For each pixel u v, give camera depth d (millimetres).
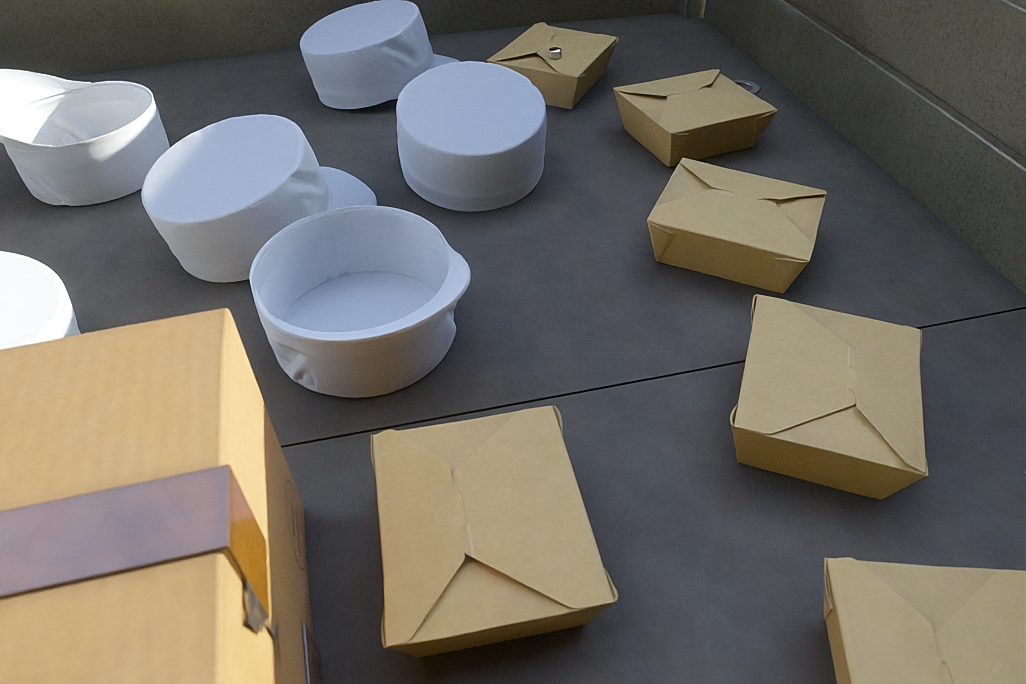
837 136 1037
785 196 795
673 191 821
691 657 495
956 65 814
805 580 536
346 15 1123
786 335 641
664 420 651
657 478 605
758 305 673
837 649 465
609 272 807
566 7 1350
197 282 800
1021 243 771
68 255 840
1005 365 698
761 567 545
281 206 756
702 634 507
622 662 494
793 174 960
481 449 550
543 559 483
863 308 761
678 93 995
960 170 837
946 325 741
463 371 697
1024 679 419
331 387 660
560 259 825
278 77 1197
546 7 1342
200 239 743
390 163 985
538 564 480
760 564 546
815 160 987
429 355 675
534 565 480
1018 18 723
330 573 544
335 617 518
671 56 1248
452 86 903
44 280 660
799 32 1096
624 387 681
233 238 747
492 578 479
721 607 522
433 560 482
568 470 538
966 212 840
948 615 451
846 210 897
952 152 844
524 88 906
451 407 664
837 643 463
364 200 893
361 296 775
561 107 1102
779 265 743
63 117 990
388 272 803
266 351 719
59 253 843
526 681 485
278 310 740
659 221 773
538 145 877
